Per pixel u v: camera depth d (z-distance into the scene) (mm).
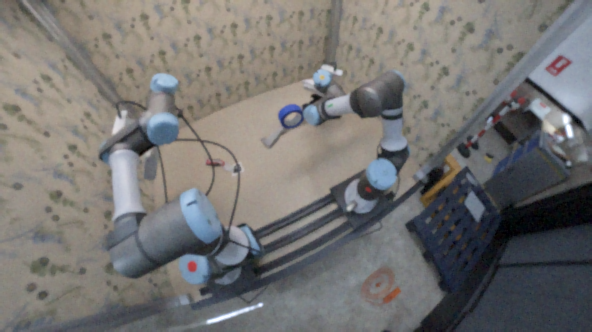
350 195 603
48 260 137
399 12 442
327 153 770
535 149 876
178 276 496
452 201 1279
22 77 140
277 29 689
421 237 1161
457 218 1191
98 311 180
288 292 1126
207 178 710
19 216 114
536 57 162
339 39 821
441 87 464
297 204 657
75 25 238
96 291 200
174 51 534
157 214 171
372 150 778
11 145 120
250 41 684
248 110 911
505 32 203
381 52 634
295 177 713
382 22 534
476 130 2007
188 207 176
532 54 164
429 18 363
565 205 573
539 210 776
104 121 427
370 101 338
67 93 264
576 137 769
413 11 395
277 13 617
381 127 851
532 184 943
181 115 293
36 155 166
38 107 178
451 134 503
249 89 915
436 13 333
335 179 708
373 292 1093
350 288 1127
